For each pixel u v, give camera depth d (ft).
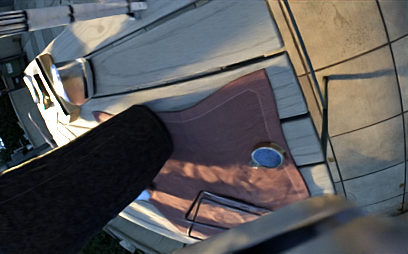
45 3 5.574
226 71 0.587
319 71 2.721
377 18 2.399
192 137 0.641
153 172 0.534
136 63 0.708
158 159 0.574
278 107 0.535
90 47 0.819
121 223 4.193
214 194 0.630
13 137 5.669
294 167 0.524
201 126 0.623
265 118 0.545
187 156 0.670
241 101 0.562
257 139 0.560
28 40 7.033
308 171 0.516
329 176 0.495
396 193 2.223
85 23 0.816
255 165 0.553
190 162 0.664
